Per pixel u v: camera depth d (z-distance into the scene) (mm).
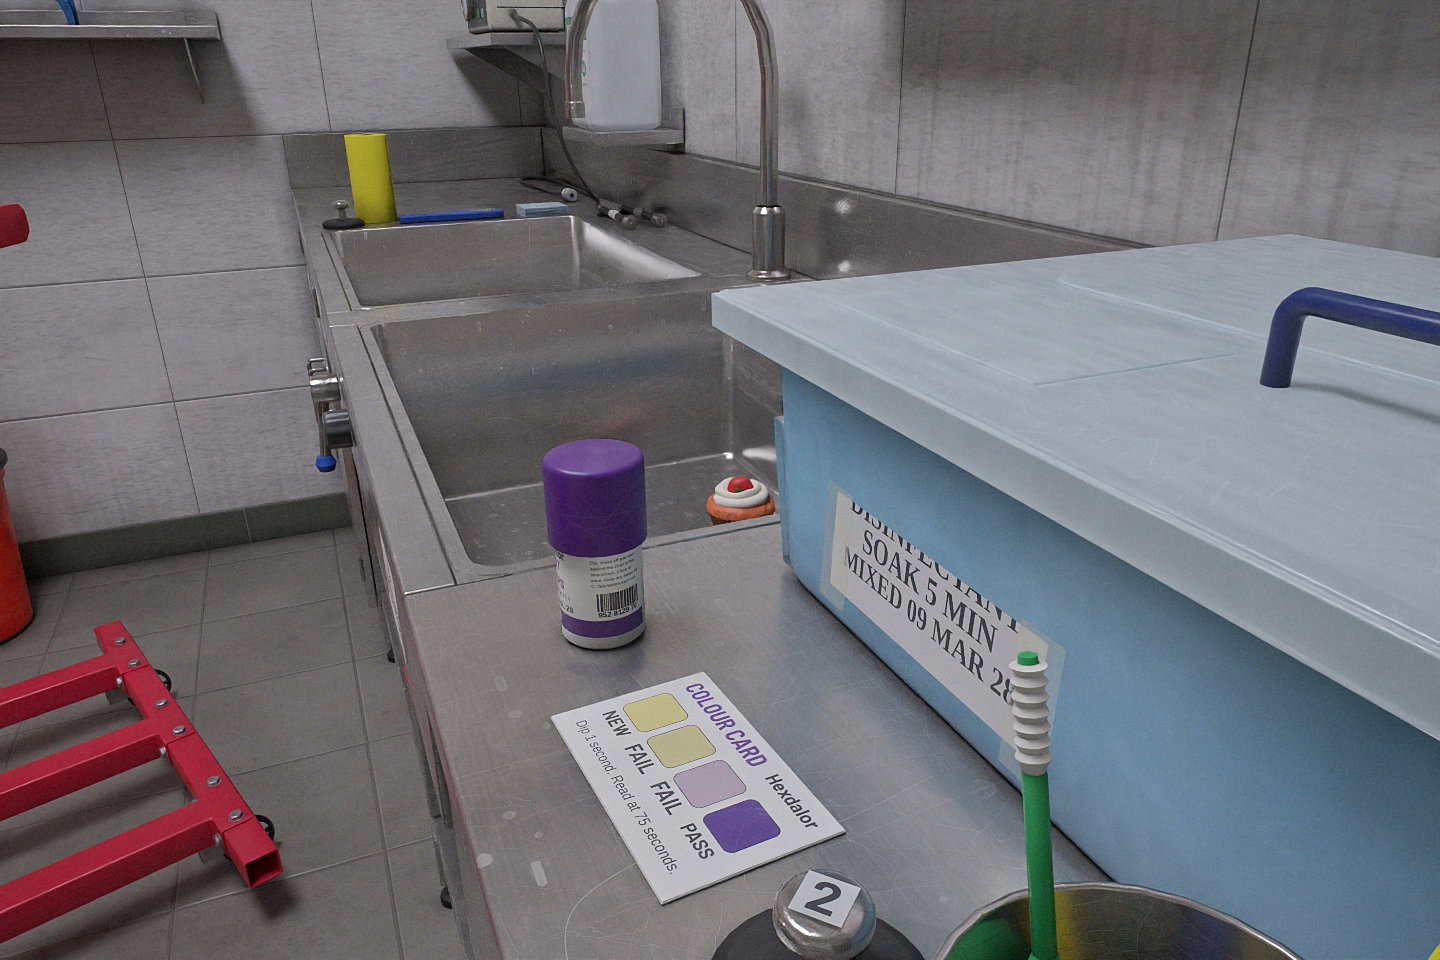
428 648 494
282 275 2421
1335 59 654
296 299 2452
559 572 484
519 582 556
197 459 2492
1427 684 205
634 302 1226
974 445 334
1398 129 624
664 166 1767
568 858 363
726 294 516
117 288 2294
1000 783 398
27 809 1557
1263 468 290
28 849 1598
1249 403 345
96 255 2255
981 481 367
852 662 479
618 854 364
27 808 1557
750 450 1291
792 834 371
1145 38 790
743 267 1401
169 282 2331
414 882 1526
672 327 1256
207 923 1456
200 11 2172
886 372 385
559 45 2004
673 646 494
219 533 2576
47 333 2271
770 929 318
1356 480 281
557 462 463
